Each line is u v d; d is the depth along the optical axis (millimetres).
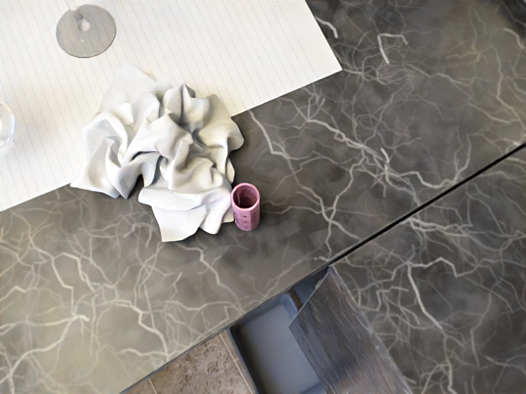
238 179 470
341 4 523
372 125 485
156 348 428
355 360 606
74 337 431
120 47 510
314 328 800
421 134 482
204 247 452
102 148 452
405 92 494
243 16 519
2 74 502
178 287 442
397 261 448
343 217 459
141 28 516
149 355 427
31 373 424
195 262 448
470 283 442
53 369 424
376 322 433
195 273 446
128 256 450
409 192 466
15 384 421
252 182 469
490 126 483
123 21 518
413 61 504
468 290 440
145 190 458
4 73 502
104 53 508
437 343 428
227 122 484
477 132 482
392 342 428
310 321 800
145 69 503
